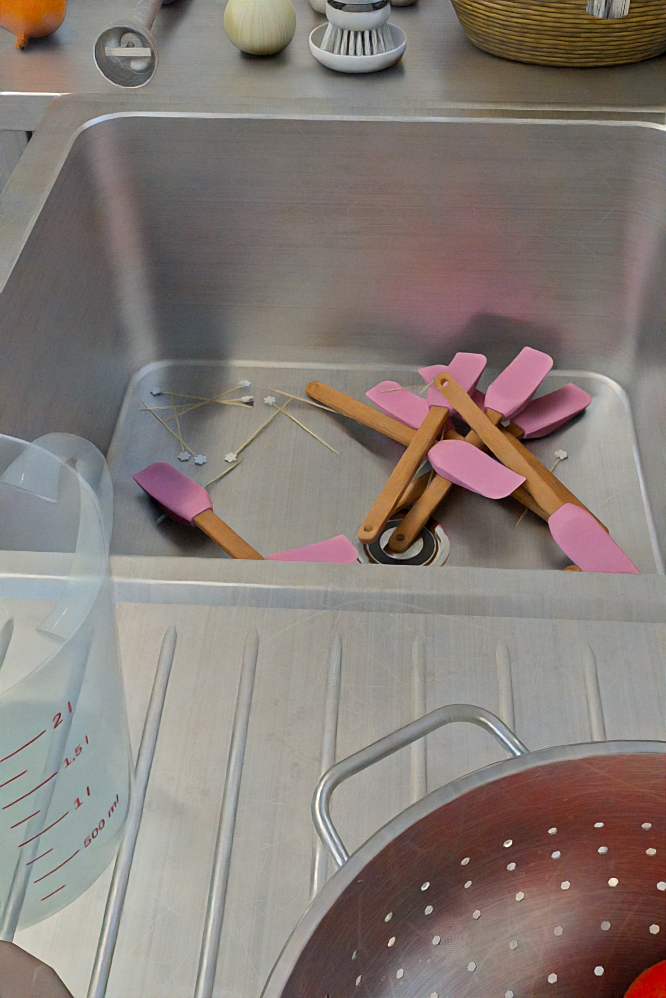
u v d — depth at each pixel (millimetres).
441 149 1043
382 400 1133
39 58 1130
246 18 1088
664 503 1012
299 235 1112
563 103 1041
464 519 1048
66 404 984
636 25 1061
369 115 1029
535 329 1171
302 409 1164
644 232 1079
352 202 1085
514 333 1176
